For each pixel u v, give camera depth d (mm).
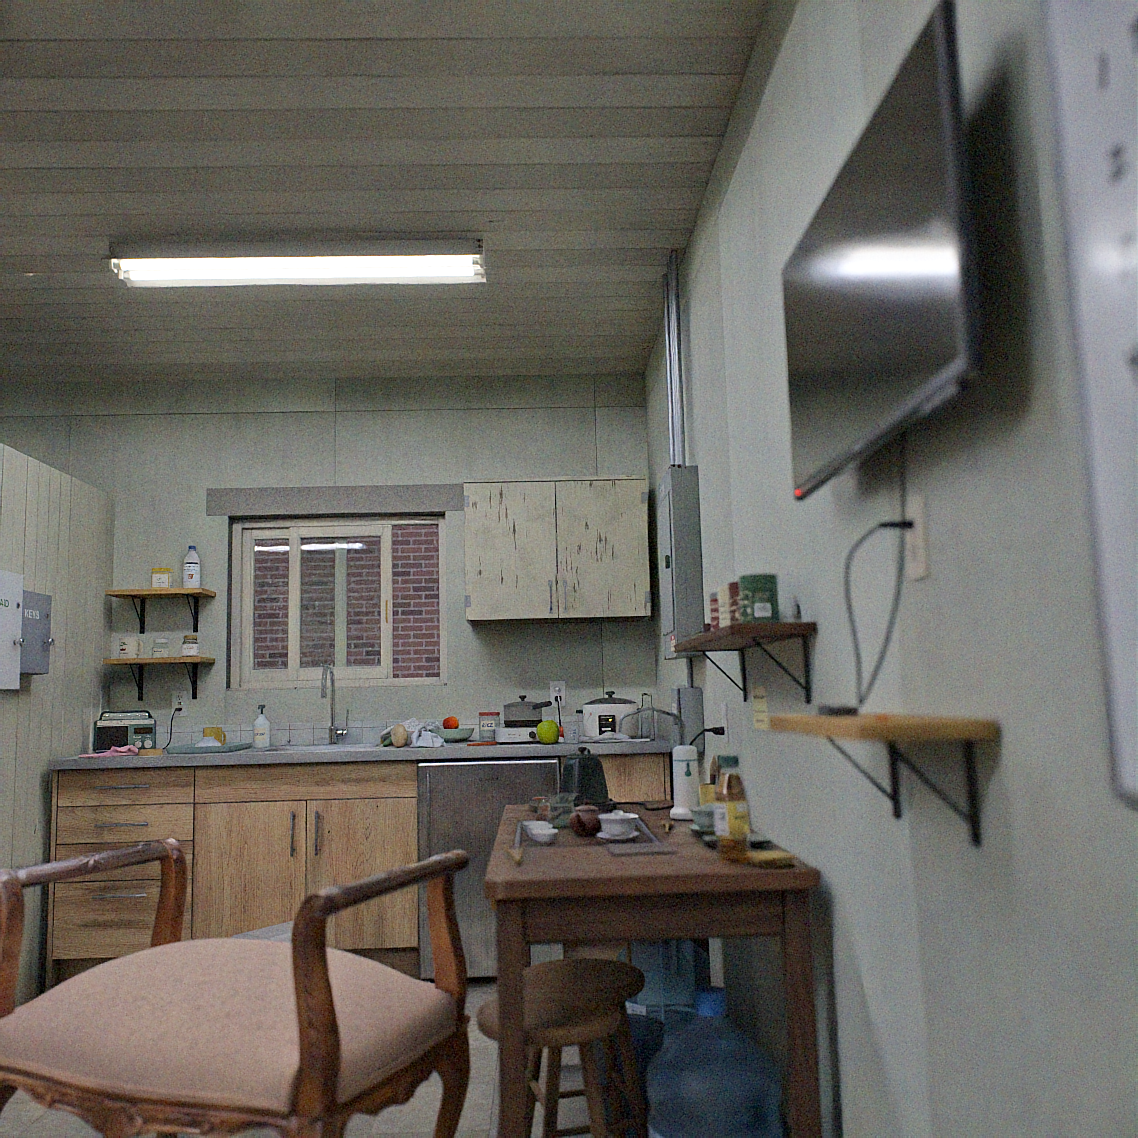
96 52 2358
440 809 3913
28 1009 2026
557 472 4754
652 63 2453
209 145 2762
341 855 3919
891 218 1280
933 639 1395
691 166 2938
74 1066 1859
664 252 3507
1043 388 1081
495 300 3893
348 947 3878
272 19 2260
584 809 2464
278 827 3925
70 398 4727
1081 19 970
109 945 3852
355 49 2371
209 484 4696
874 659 1639
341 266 3349
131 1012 1885
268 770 3950
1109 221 930
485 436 4765
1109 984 980
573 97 2584
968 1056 1310
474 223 3256
